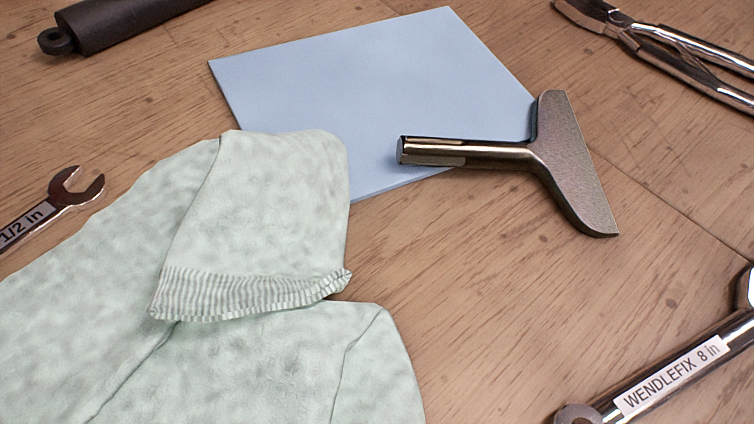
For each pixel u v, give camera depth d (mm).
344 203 307
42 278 266
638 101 402
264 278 258
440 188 335
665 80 420
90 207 303
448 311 286
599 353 280
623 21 442
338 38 406
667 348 285
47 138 329
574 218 322
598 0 457
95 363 244
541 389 265
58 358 245
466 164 330
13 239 281
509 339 279
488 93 385
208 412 234
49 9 401
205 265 253
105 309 258
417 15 433
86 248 276
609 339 285
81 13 359
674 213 341
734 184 361
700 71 410
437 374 265
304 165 280
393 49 404
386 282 292
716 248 327
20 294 261
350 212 318
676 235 330
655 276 311
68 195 300
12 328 251
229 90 362
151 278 271
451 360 270
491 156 330
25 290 262
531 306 292
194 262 251
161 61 379
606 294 301
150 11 385
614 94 405
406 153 319
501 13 453
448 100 376
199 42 395
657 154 371
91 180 314
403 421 234
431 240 311
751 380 279
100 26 364
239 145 256
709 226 337
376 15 435
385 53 400
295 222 280
